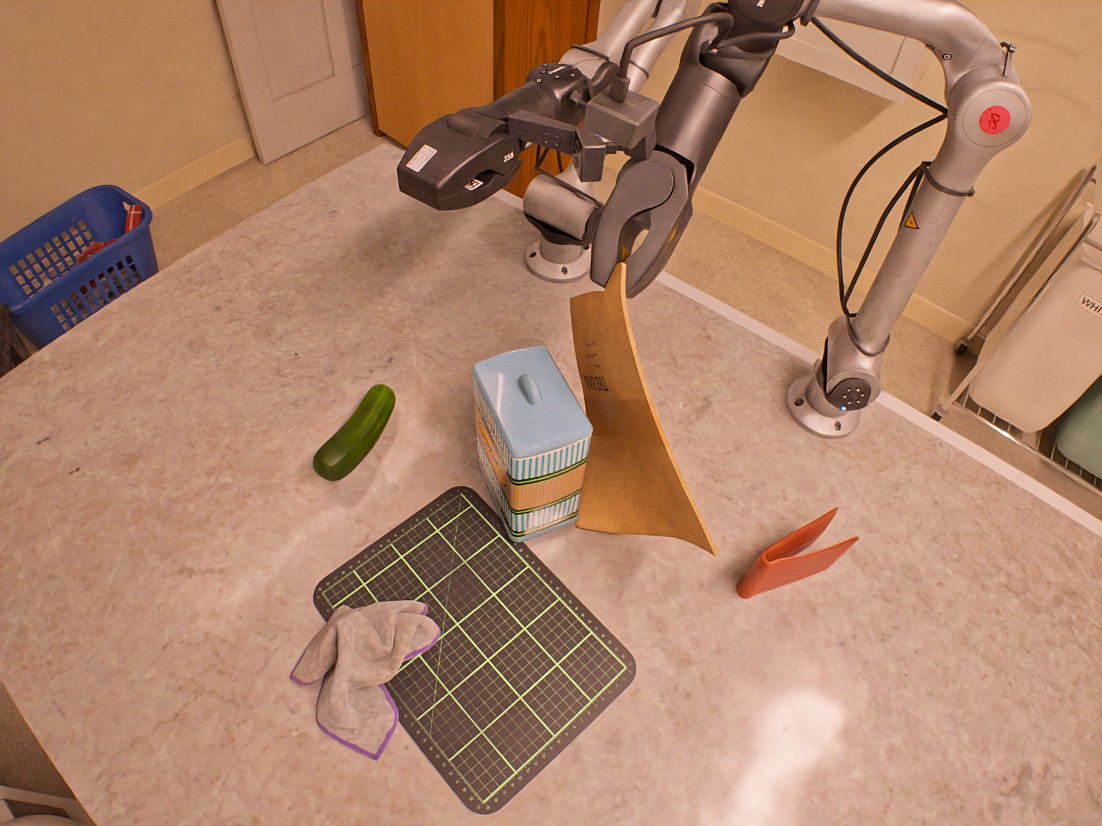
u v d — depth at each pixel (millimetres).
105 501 692
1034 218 1653
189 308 893
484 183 658
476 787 545
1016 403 1631
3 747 1111
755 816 542
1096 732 588
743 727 593
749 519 739
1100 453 1535
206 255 967
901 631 661
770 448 805
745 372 883
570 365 869
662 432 551
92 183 1990
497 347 881
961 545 731
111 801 502
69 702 551
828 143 1932
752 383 871
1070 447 1597
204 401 792
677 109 530
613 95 441
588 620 651
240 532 685
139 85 1942
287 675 595
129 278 1886
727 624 659
